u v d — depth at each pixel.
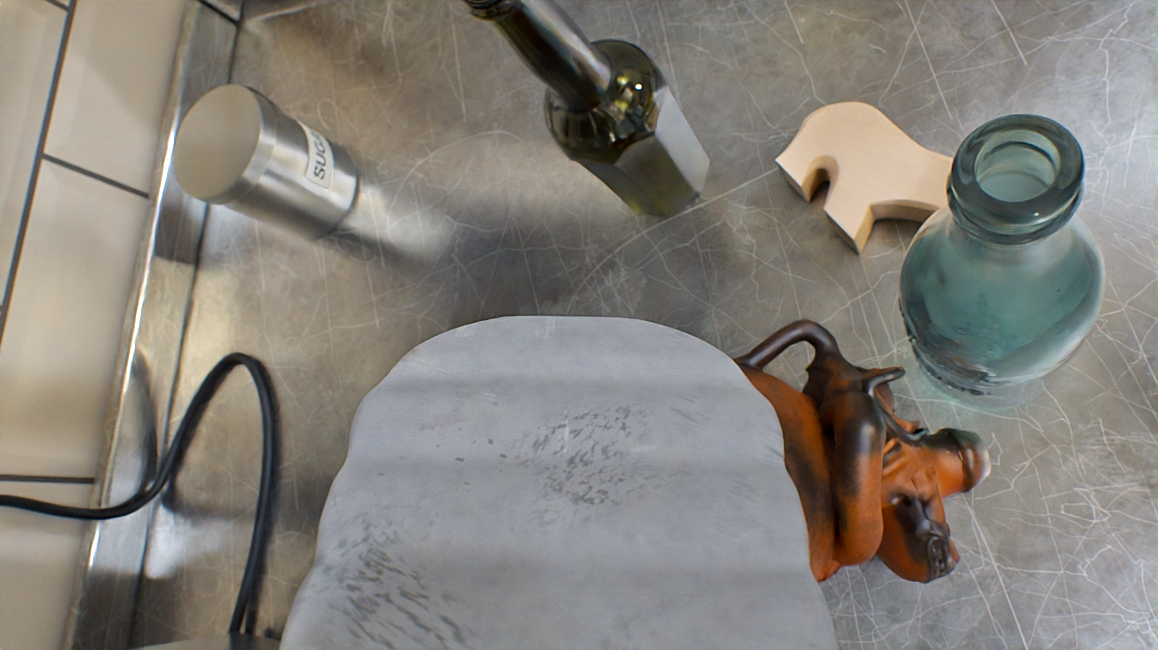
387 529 0.145
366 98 0.559
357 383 0.509
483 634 0.129
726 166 0.435
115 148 0.557
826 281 0.399
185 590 0.533
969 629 0.343
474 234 0.496
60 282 0.521
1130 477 0.330
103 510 0.522
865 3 0.421
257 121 0.470
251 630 0.503
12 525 0.493
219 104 0.488
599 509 0.149
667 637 0.129
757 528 0.147
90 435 0.538
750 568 0.141
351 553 0.142
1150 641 0.316
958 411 0.362
